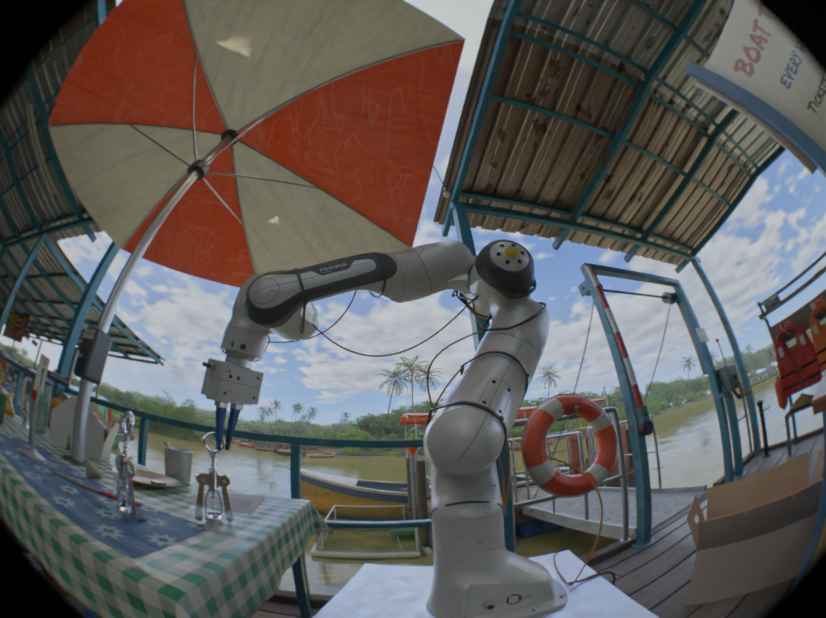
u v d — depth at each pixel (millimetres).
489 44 1104
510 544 926
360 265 461
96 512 138
